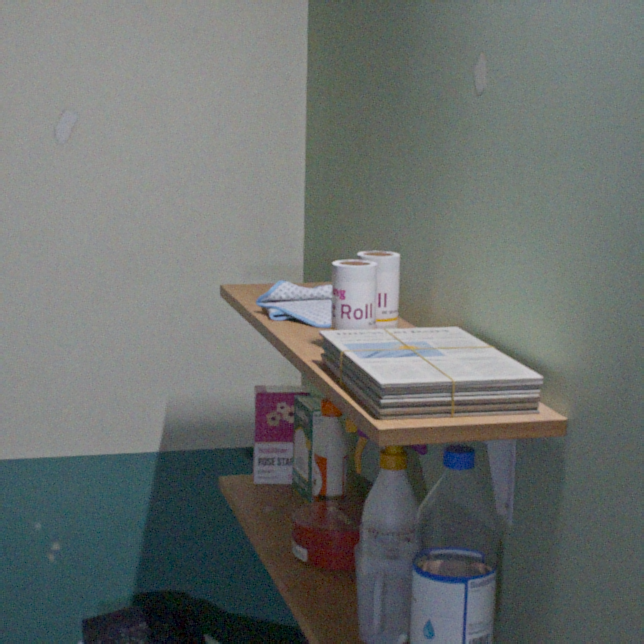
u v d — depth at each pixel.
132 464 2.283
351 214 1.989
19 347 2.197
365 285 1.524
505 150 1.406
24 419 2.222
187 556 2.340
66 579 2.292
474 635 1.320
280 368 2.317
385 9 1.797
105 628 2.165
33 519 2.258
